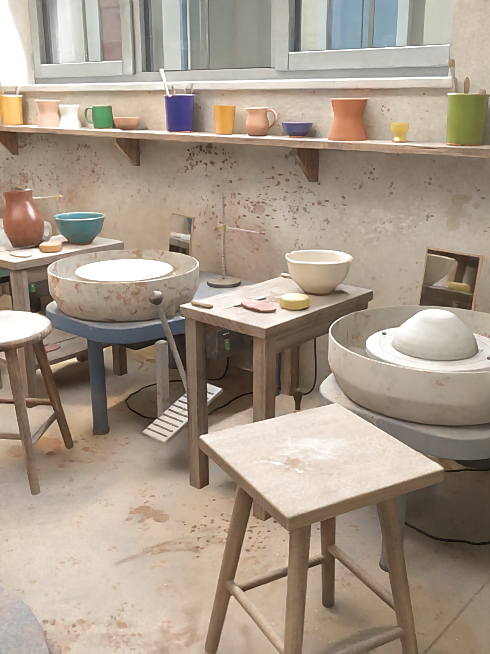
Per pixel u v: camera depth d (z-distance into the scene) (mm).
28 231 2503
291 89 2416
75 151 3261
